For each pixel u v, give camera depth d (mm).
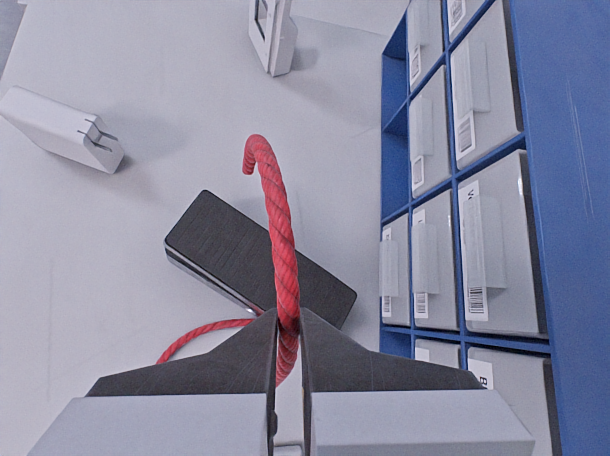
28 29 374
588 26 225
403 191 409
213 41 415
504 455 55
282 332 116
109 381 69
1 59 1261
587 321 169
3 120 345
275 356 102
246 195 375
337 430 55
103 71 378
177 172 366
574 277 174
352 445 53
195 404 60
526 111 197
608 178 195
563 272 174
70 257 326
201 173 371
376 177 412
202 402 61
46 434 54
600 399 160
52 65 369
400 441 53
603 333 169
